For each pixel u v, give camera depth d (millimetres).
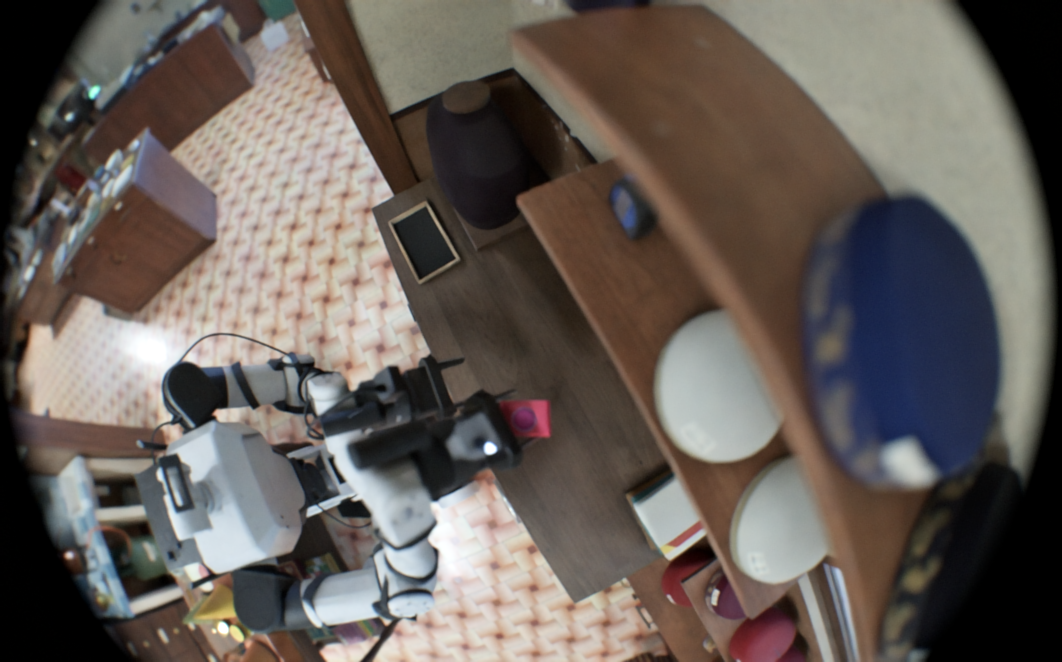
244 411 1598
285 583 394
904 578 99
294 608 357
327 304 1776
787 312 163
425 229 928
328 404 498
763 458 378
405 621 1303
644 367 414
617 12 240
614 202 451
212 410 486
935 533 96
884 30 115
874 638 93
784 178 189
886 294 107
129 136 1712
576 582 685
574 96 211
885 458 106
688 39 231
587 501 745
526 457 776
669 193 182
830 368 136
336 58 514
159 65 1459
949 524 89
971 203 114
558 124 749
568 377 827
